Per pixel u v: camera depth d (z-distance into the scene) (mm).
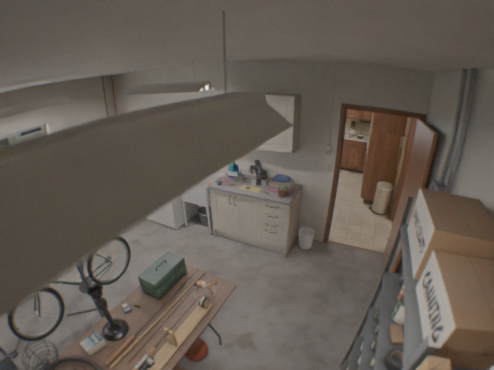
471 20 383
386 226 4140
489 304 539
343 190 5488
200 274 2269
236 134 555
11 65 876
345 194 5308
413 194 2317
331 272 3228
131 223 285
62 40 671
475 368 520
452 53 871
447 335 529
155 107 506
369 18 578
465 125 1313
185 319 1808
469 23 407
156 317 1811
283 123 756
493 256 728
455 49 764
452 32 531
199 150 447
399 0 391
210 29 849
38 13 366
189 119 483
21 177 229
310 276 3186
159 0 455
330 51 1572
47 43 657
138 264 3411
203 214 4201
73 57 1128
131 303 1922
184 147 430
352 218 4430
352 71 2739
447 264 726
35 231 213
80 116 4182
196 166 415
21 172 230
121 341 1585
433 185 1765
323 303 2763
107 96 4609
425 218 967
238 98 649
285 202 3154
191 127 482
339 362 2067
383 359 954
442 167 1837
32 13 354
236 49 1624
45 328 2272
